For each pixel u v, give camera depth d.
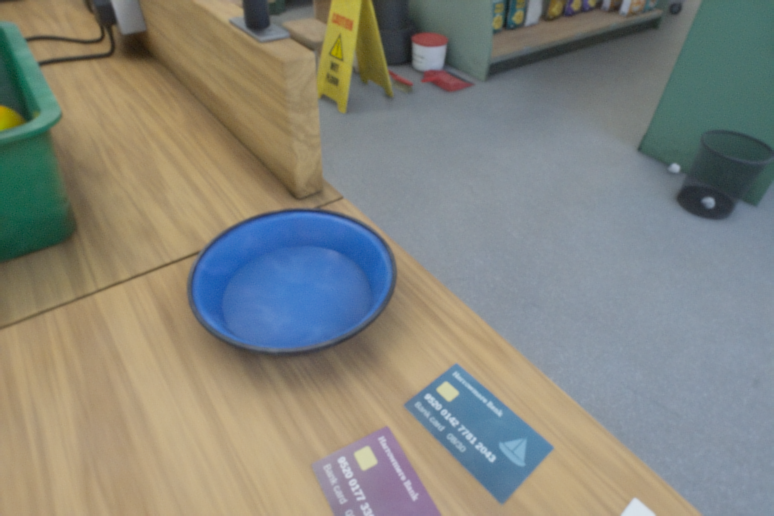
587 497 0.291
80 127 0.605
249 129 0.542
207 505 0.281
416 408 0.330
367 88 2.896
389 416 0.326
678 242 1.905
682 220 2.014
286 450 0.306
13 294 0.396
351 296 0.401
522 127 2.587
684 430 1.308
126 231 0.460
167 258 0.434
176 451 0.304
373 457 0.304
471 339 0.377
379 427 0.320
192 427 0.316
